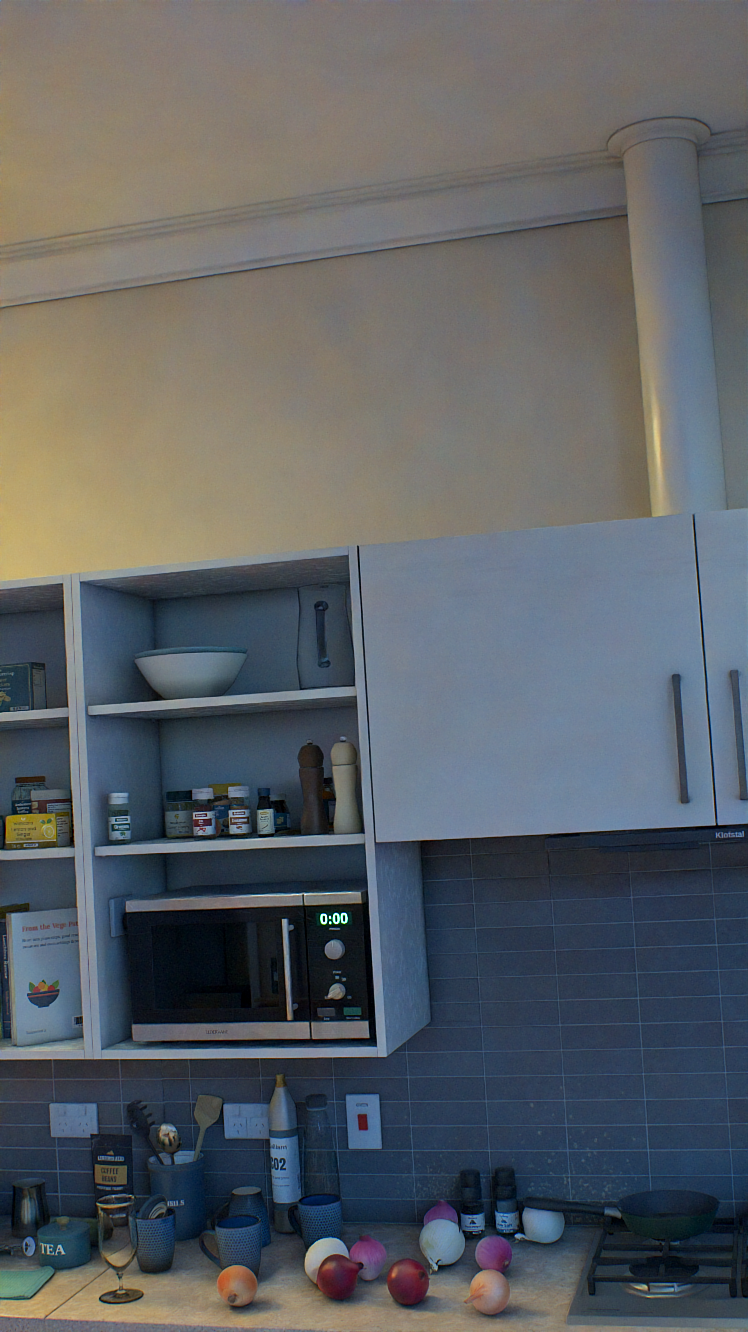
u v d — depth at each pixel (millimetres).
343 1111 3217
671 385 2933
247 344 3391
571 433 3193
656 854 3086
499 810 2779
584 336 3199
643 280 2980
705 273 2978
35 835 3099
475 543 2822
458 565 2827
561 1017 3114
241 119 2847
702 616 2709
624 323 3179
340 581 3258
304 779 2971
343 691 2881
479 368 3252
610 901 3104
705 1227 2819
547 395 3211
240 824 2988
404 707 2836
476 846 3181
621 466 3162
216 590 3285
